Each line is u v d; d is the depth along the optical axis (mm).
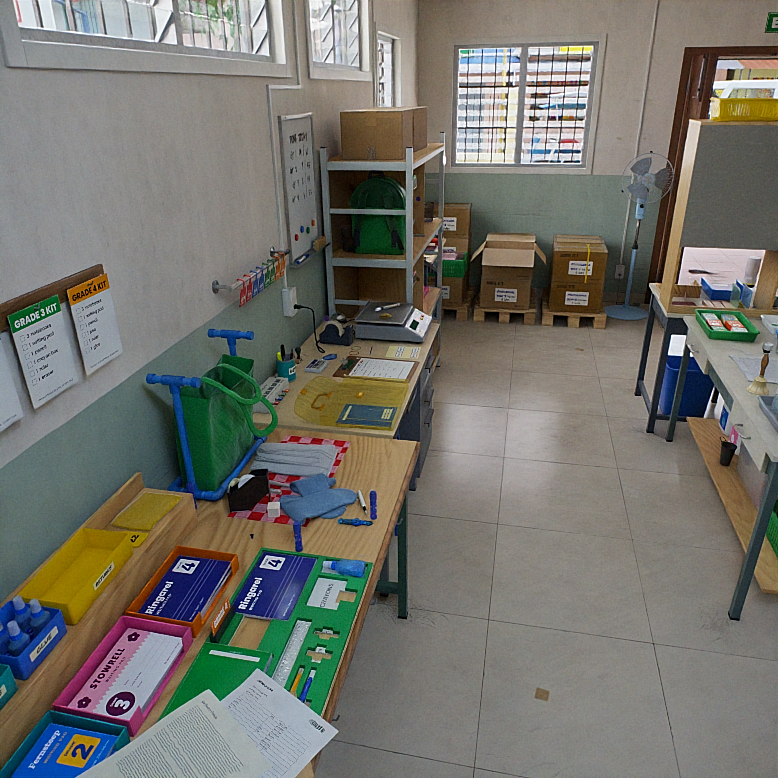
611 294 5893
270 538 1681
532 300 5613
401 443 2122
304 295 3035
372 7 3810
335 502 1796
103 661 1298
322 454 2008
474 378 4408
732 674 2150
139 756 1101
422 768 1872
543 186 5629
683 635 2310
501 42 5211
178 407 1717
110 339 1565
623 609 2433
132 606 1410
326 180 3046
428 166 5770
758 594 2488
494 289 5359
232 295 2278
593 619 2391
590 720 2005
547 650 2262
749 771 1839
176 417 1731
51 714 1165
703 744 1921
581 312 5279
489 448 3547
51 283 1383
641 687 2112
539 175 5597
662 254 5575
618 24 4989
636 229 5289
